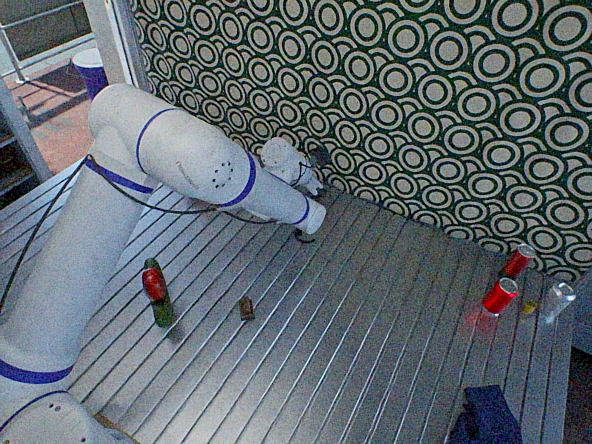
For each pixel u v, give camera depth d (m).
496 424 1.004
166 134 0.652
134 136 0.674
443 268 1.367
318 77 1.343
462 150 1.254
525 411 1.055
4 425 0.697
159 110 0.684
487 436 0.995
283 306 1.224
